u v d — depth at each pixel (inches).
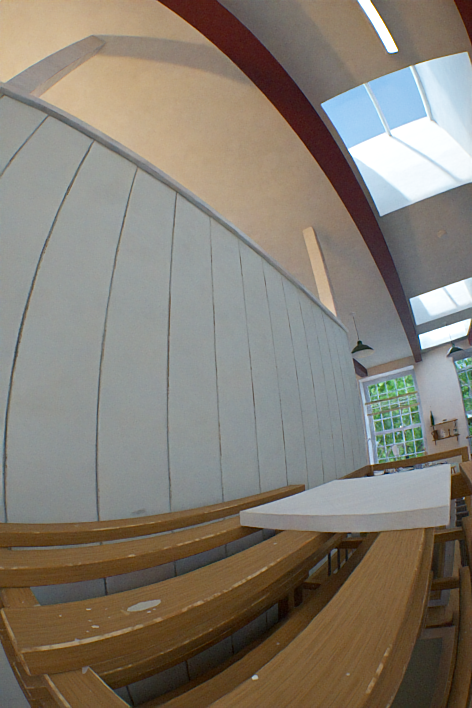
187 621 4.41
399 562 5.23
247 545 22.72
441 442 177.79
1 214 13.56
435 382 192.74
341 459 45.61
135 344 20.17
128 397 18.52
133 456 17.46
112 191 21.82
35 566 5.53
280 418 32.90
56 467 13.37
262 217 77.34
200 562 18.38
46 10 15.75
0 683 4.03
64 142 18.35
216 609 5.07
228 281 32.27
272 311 38.91
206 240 31.18
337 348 59.53
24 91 14.31
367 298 122.70
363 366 228.45
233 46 28.30
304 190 67.50
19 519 10.67
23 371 13.42
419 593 8.27
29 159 15.49
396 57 28.18
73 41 24.83
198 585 5.81
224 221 34.69
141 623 3.76
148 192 25.57
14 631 2.34
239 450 25.73
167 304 23.78
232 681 5.14
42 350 14.63
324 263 76.75
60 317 16.03
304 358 43.20
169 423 20.59
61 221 17.30
